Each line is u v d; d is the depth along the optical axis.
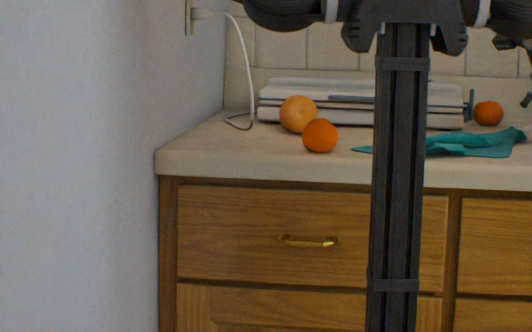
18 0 0.983
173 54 1.682
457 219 1.559
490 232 1.534
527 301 1.547
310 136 1.572
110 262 1.359
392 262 1.312
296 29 1.281
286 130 1.848
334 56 2.135
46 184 1.094
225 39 2.167
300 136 1.771
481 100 2.095
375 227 1.304
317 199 1.561
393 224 1.304
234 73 2.154
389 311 1.322
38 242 1.075
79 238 1.219
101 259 1.316
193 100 1.863
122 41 1.370
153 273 1.608
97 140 1.277
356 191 1.565
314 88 1.962
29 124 1.034
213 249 1.594
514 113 2.089
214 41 2.042
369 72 2.119
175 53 1.697
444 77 2.098
